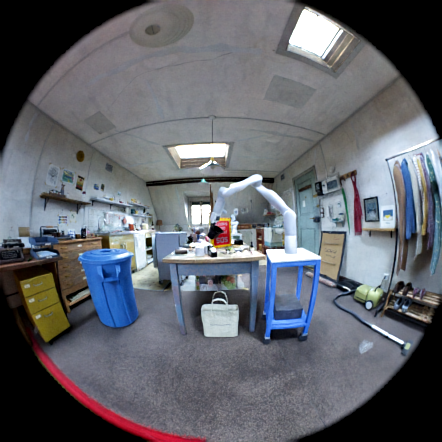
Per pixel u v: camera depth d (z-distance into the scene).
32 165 0.442
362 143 1.077
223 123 1.819
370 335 0.424
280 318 0.874
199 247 1.049
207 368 0.604
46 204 0.830
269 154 2.820
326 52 0.405
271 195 1.075
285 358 0.622
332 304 1.136
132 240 2.544
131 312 1.020
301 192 2.929
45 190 0.784
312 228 2.583
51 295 0.408
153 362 0.579
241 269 1.034
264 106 1.409
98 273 0.791
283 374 0.475
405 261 0.437
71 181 1.306
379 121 0.641
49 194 0.827
